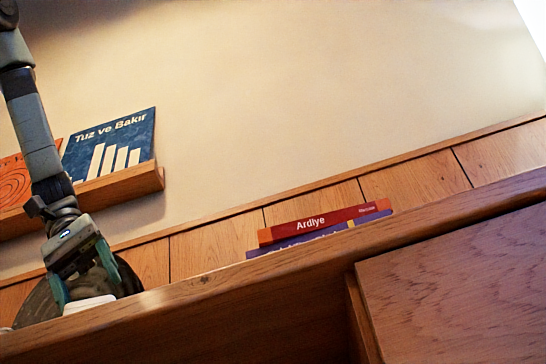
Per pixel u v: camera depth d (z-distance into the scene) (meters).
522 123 1.013
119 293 0.811
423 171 0.995
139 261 1.012
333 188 1.020
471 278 0.393
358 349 0.460
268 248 0.520
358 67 1.290
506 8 1.315
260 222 1.006
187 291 0.433
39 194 0.742
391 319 0.387
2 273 1.107
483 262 0.400
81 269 0.724
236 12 1.618
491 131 1.014
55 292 0.650
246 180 1.120
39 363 0.455
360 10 1.462
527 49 1.191
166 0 1.795
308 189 1.026
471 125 1.073
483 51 1.222
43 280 0.866
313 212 0.992
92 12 1.883
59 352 0.447
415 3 1.423
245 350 0.528
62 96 1.537
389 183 0.995
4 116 1.546
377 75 1.252
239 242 0.986
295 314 0.489
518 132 1.003
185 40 1.578
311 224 0.526
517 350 0.349
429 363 0.359
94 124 1.397
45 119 0.768
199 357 0.517
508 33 1.246
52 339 0.432
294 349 0.554
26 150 0.744
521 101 1.085
